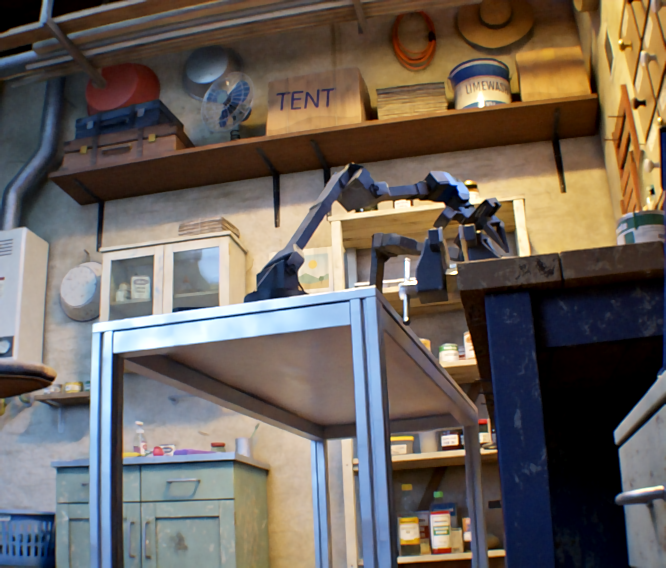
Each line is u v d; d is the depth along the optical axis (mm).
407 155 3697
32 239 3822
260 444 3472
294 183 3799
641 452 778
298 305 1244
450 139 3565
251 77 4025
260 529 3242
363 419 1165
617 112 2999
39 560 3183
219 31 3356
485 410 3318
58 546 3059
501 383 1102
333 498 3341
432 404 2112
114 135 3715
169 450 3483
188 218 3863
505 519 1049
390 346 1348
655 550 723
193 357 1519
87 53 3423
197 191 3896
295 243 1561
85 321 3817
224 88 3799
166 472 3058
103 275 3598
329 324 1223
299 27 3360
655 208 2021
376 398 1169
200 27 3321
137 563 2976
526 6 3793
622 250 1099
